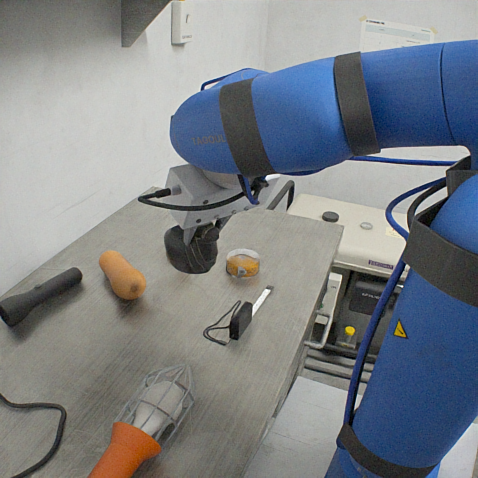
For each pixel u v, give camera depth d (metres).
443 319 0.190
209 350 0.613
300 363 1.184
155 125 1.070
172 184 0.431
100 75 0.810
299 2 1.568
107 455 0.392
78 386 0.530
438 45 0.243
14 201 0.680
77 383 0.534
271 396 0.540
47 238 0.786
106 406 0.506
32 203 0.725
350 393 0.276
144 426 0.438
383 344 0.238
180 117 0.333
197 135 0.324
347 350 1.547
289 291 0.749
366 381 1.543
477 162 0.250
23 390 0.508
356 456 0.276
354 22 1.534
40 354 0.574
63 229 0.828
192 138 0.329
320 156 0.277
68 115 0.757
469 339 0.183
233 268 0.776
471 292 0.176
